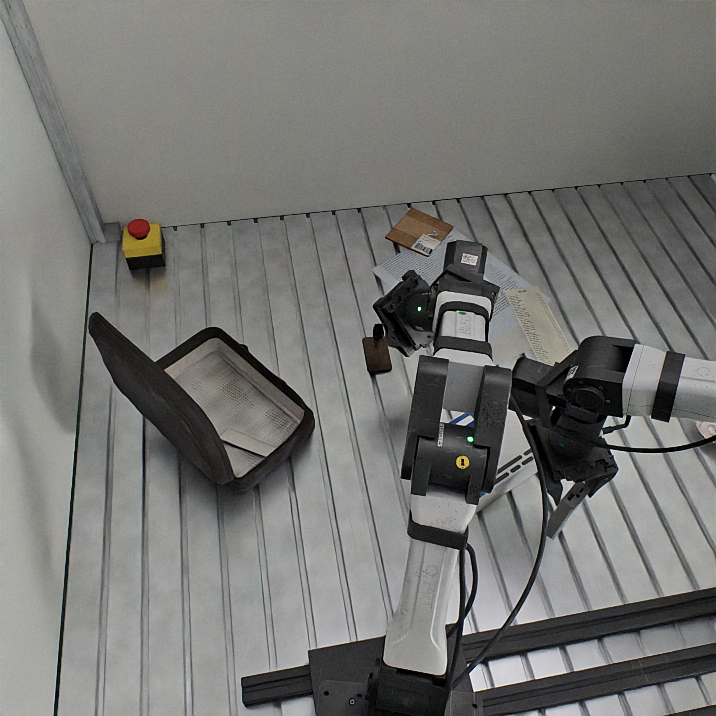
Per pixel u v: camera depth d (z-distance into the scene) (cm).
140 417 108.7
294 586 93.0
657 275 132.2
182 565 94.9
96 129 116.3
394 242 135.3
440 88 122.4
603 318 124.8
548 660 88.2
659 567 96.3
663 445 108.7
